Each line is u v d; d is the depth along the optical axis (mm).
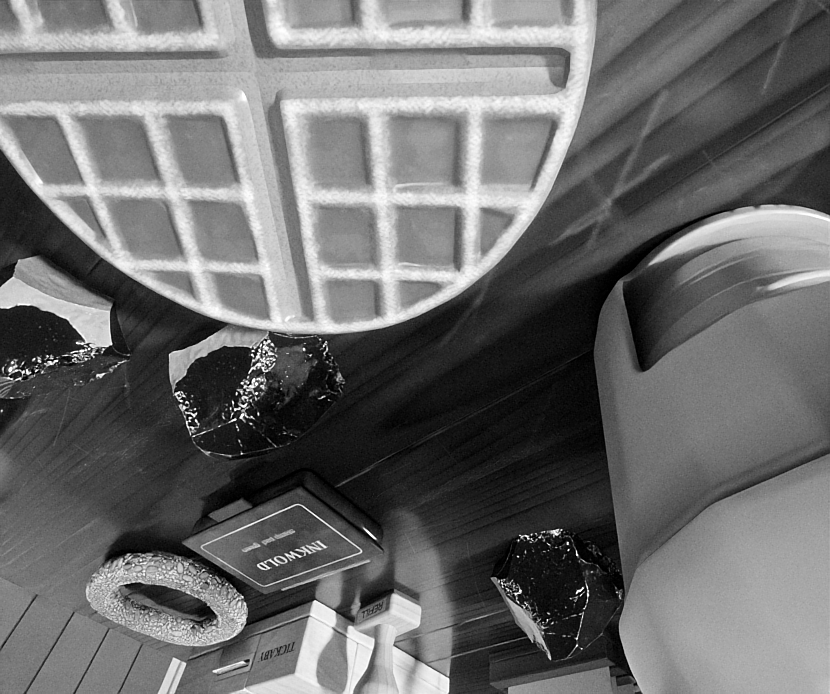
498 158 146
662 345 171
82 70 147
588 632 298
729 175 179
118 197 165
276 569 340
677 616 103
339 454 291
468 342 234
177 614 440
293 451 293
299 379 236
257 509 301
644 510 126
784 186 179
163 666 1375
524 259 206
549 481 286
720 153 175
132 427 296
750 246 173
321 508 293
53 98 149
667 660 105
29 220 220
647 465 132
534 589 308
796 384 107
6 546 399
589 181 185
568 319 221
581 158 181
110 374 271
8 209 217
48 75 149
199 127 150
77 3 134
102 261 229
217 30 133
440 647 425
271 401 228
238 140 150
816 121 166
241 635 433
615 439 158
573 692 371
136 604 422
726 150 174
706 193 183
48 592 441
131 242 176
